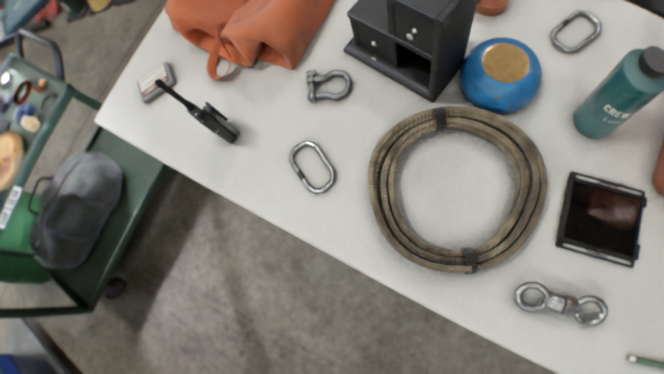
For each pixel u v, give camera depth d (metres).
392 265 0.599
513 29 0.657
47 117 1.035
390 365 1.378
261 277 1.601
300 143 0.690
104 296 1.780
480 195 0.594
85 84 2.255
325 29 0.760
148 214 1.841
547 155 0.583
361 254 0.616
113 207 1.598
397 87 0.683
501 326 0.534
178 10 0.748
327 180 0.667
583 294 0.515
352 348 1.430
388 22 0.558
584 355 0.491
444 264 0.540
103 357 1.689
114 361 1.668
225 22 0.787
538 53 0.633
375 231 0.621
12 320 1.765
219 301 1.619
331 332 1.466
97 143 1.791
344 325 1.461
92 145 1.788
